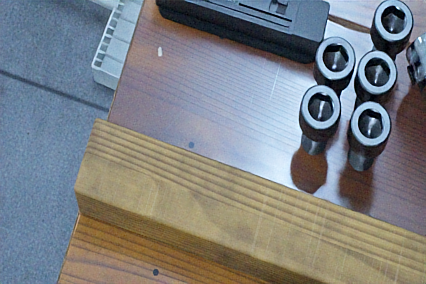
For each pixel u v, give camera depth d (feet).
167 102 2.992
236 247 2.730
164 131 2.969
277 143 2.965
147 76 3.013
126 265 2.864
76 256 2.868
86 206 2.833
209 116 2.983
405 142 2.972
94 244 2.878
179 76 3.014
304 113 2.777
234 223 2.746
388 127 2.771
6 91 6.110
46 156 6.008
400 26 2.890
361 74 2.810
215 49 3.039
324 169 2.947
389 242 2.739
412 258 2.729
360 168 2.922
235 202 2.761
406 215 2.915
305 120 2.774
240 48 3.041
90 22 6.236
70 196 5.947
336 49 2.852
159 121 2.977
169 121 2.977
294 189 2.776
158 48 3.036
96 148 2.794
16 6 6.255
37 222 5.903
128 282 2.851
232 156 2.952
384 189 2.934
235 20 2.981
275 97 3.002
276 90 3.008
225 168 2.785
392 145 2.969
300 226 2.746
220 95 3.001
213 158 2.950
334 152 2.961
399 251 2.733
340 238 2.740
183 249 2.858
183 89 3.004
